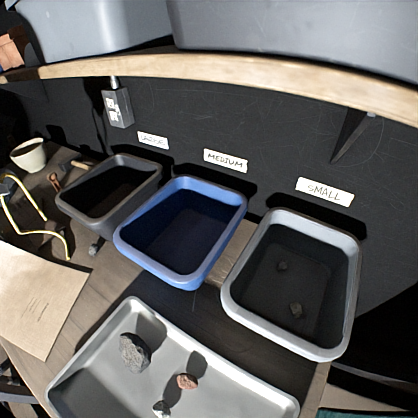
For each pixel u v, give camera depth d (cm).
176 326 37.7
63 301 39.5
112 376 30.2
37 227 53.6
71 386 27.9
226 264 47.9
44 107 89.5
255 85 15.2
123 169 66.9
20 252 44.3
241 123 45.0
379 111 11.7
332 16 10.9
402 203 36.2
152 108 55.1
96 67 21.9
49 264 46.0
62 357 31.5
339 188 42.4
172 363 32.6
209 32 15.7
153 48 25.3
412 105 10.3
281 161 45.9
